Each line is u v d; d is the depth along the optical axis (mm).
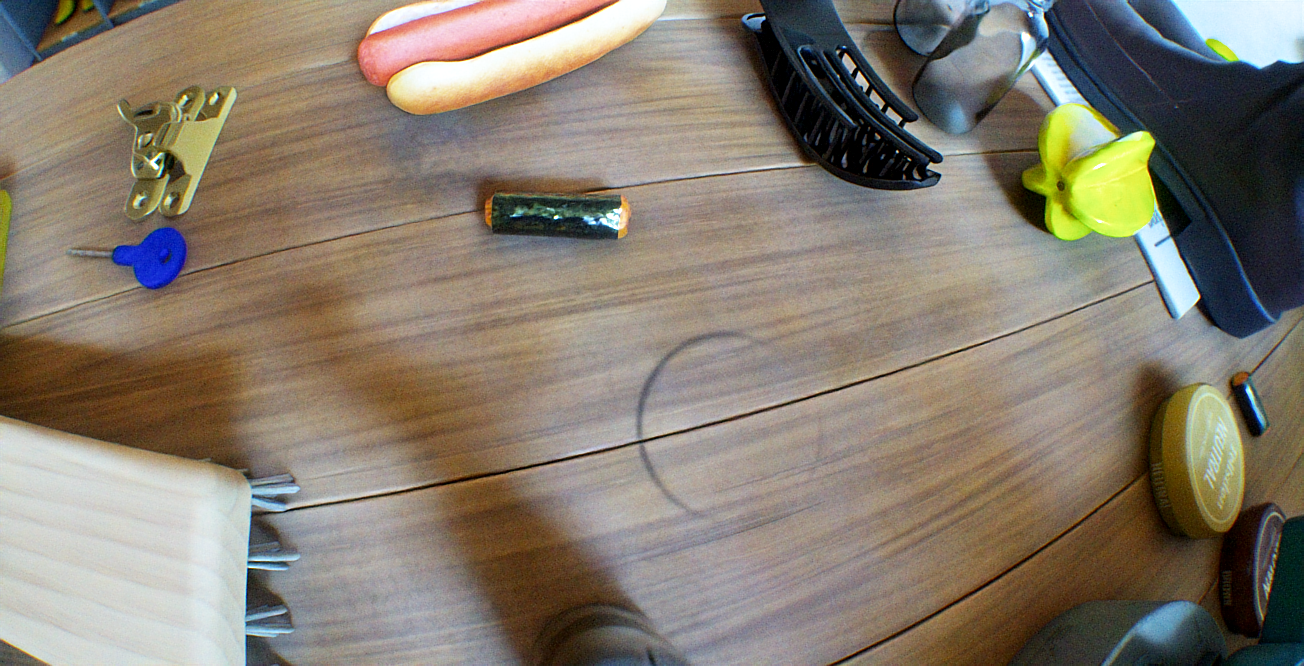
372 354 170
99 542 93
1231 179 201
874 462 180
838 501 174
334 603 141
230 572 107
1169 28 282
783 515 170
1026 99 271
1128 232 194
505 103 211
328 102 202
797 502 172
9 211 160
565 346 180
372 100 204
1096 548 179
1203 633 123
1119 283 233
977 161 241
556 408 173
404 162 196
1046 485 186
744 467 174
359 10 222
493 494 161
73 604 86
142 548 96
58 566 88
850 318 198
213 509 106
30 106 181
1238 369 234
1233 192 202
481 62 177
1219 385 225
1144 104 244
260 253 176
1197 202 226
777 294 197
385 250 183
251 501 122
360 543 149
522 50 184
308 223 182
